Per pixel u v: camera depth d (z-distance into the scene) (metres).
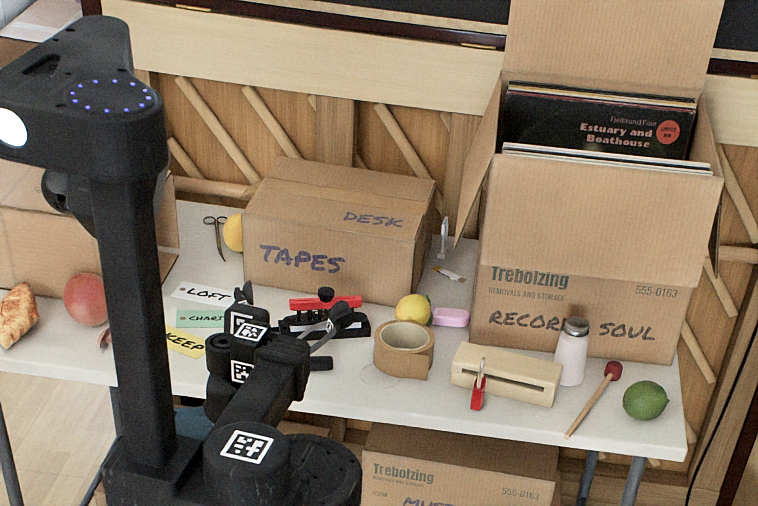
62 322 1.792
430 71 1.962
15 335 1.718
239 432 1.067
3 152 0.854
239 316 1.380
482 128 1.868
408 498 2.003
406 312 1.804
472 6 1.864
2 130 0.842
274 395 1.222
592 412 1.727
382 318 1.882
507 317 1.802
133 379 0.990
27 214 1.738
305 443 1.169
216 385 1.343
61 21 3.783
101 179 0.846
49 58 0.894
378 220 1.862
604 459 2.561
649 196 1.637
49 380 2.884
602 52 1.841
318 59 1.971
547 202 1.650
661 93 1.873
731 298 2.238
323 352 1.791
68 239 1.758
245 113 2.110
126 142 0.830
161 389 1.008
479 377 1.668
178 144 2.158
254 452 1.046
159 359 0.988
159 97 0.852
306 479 1.120
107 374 1.703
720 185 1.624
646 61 1.844
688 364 2.366
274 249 1.873
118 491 1.066
